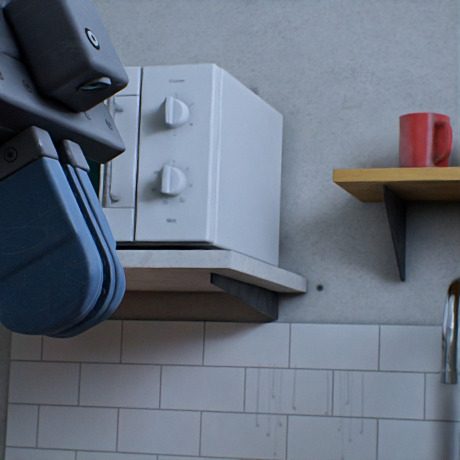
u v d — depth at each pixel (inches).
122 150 18.88
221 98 74.22
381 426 82.80
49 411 89.91
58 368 90.12
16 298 16.56
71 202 16.63
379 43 86.42
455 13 85.12
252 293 80.39
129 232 73.42
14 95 16.00
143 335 88.52
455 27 85.00
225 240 74.70
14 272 16.58
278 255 86.65
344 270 85.15
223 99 74.48
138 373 88.28
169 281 80.46
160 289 87.18
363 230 85.11
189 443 86.54
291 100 87.78
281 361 85.35
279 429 84.80
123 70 17.58
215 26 90.17
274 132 84.32
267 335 85.86
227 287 75.75
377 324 83.73
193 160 72.80
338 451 83.44
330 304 85.14
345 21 87.34
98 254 16.68
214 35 90.11
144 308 89.07
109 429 88.39
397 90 85.64
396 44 86.06
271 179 83.62
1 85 15.78
